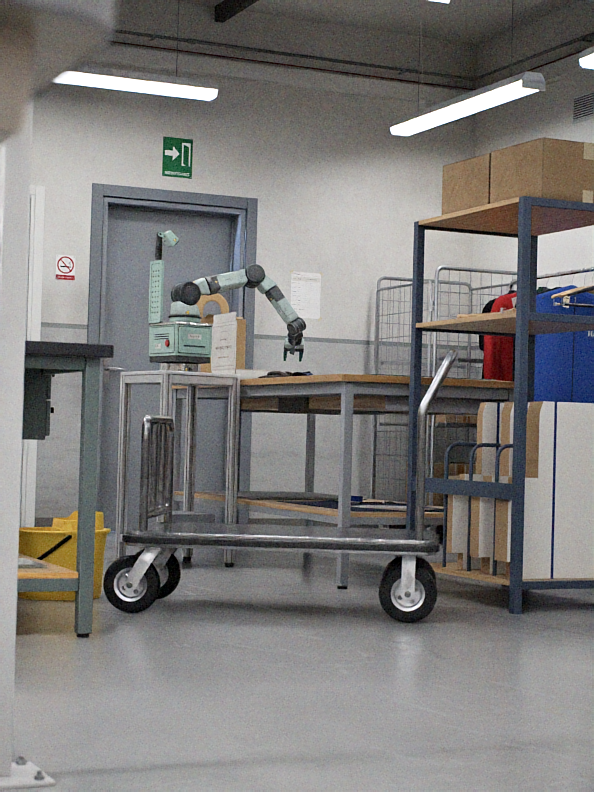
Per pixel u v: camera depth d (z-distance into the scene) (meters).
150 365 9.913
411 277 10.521
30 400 5.299
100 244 9.624
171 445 5.978
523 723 3.548
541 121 9.983
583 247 9.506
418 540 5.325
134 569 5.457
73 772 2.912
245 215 10.035
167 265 9.967
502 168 6.161
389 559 8.236
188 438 7.792
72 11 0.692
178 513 7.453
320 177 10.255
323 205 10.261
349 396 6.572
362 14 10.068
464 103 9.144
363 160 10.385
